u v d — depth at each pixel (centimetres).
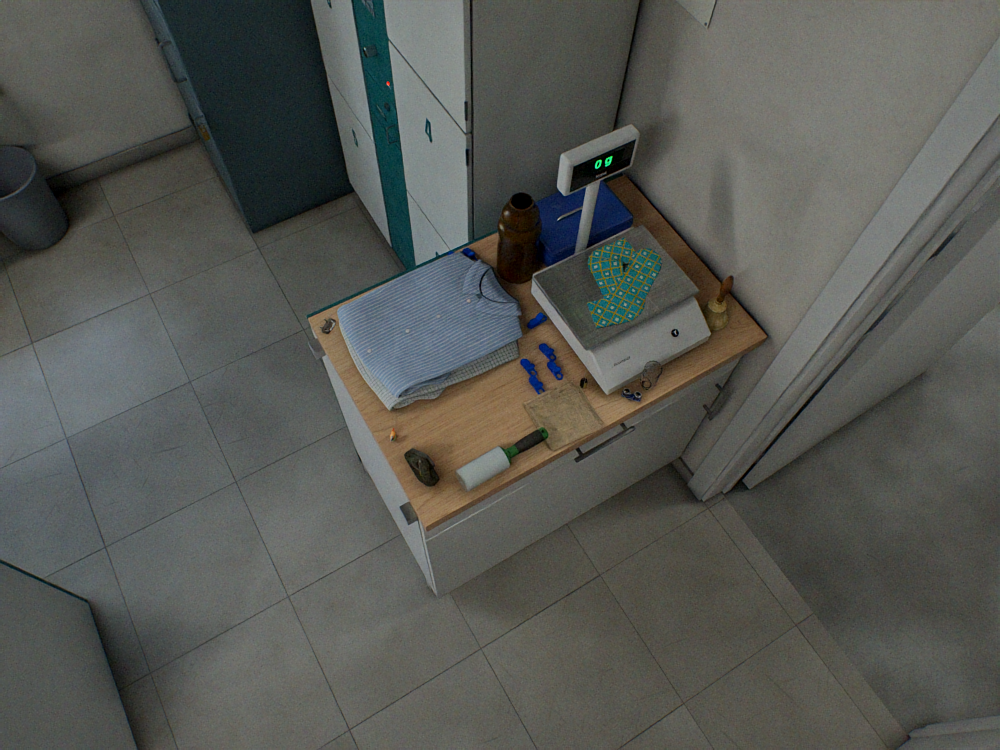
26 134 290.5
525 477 177.6
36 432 264.1
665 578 245.1
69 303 289.8
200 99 247.8
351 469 260.4
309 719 222.8
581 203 188.9
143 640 232.2
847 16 124.7
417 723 223.0
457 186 192.5
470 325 174.4
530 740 221.6
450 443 166.1
